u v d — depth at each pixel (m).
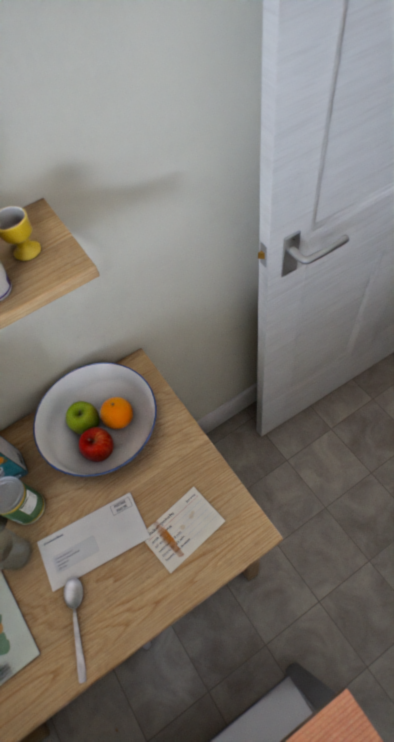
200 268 1.094
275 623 1.485
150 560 0.914
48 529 0.962
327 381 1.745
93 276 0.653
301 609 1.499
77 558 0.925
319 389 1.764
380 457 1.732
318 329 1.369
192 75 0.731
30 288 0.632
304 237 0.953
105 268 0.920
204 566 0.900
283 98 0.663
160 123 0.759
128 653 0.835
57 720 1.404
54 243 0.673
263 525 0.929
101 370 1.072
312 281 1.110
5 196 0.697
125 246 0.909
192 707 1.391
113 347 1.120
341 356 1.657
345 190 0.930
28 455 1.051
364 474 1.705
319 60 0.649
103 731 1.380
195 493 0.971
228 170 0.920
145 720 1.385
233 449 1.798
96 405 1.089
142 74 0.684
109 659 0.833
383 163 0.933
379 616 1.470
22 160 0.673
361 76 0.729
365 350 1.721
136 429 1.043
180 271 1.060
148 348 1.209
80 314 0.973
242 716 1.182
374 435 1.778
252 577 1.513
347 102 0.754
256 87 0.816
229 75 0.768
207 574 0.892
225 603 1.527
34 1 0.549
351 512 1.640
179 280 1.081
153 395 1.004
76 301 0.939
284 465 1.748
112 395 1.091
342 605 1.495
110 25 0.613
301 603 1.508
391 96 0.801
